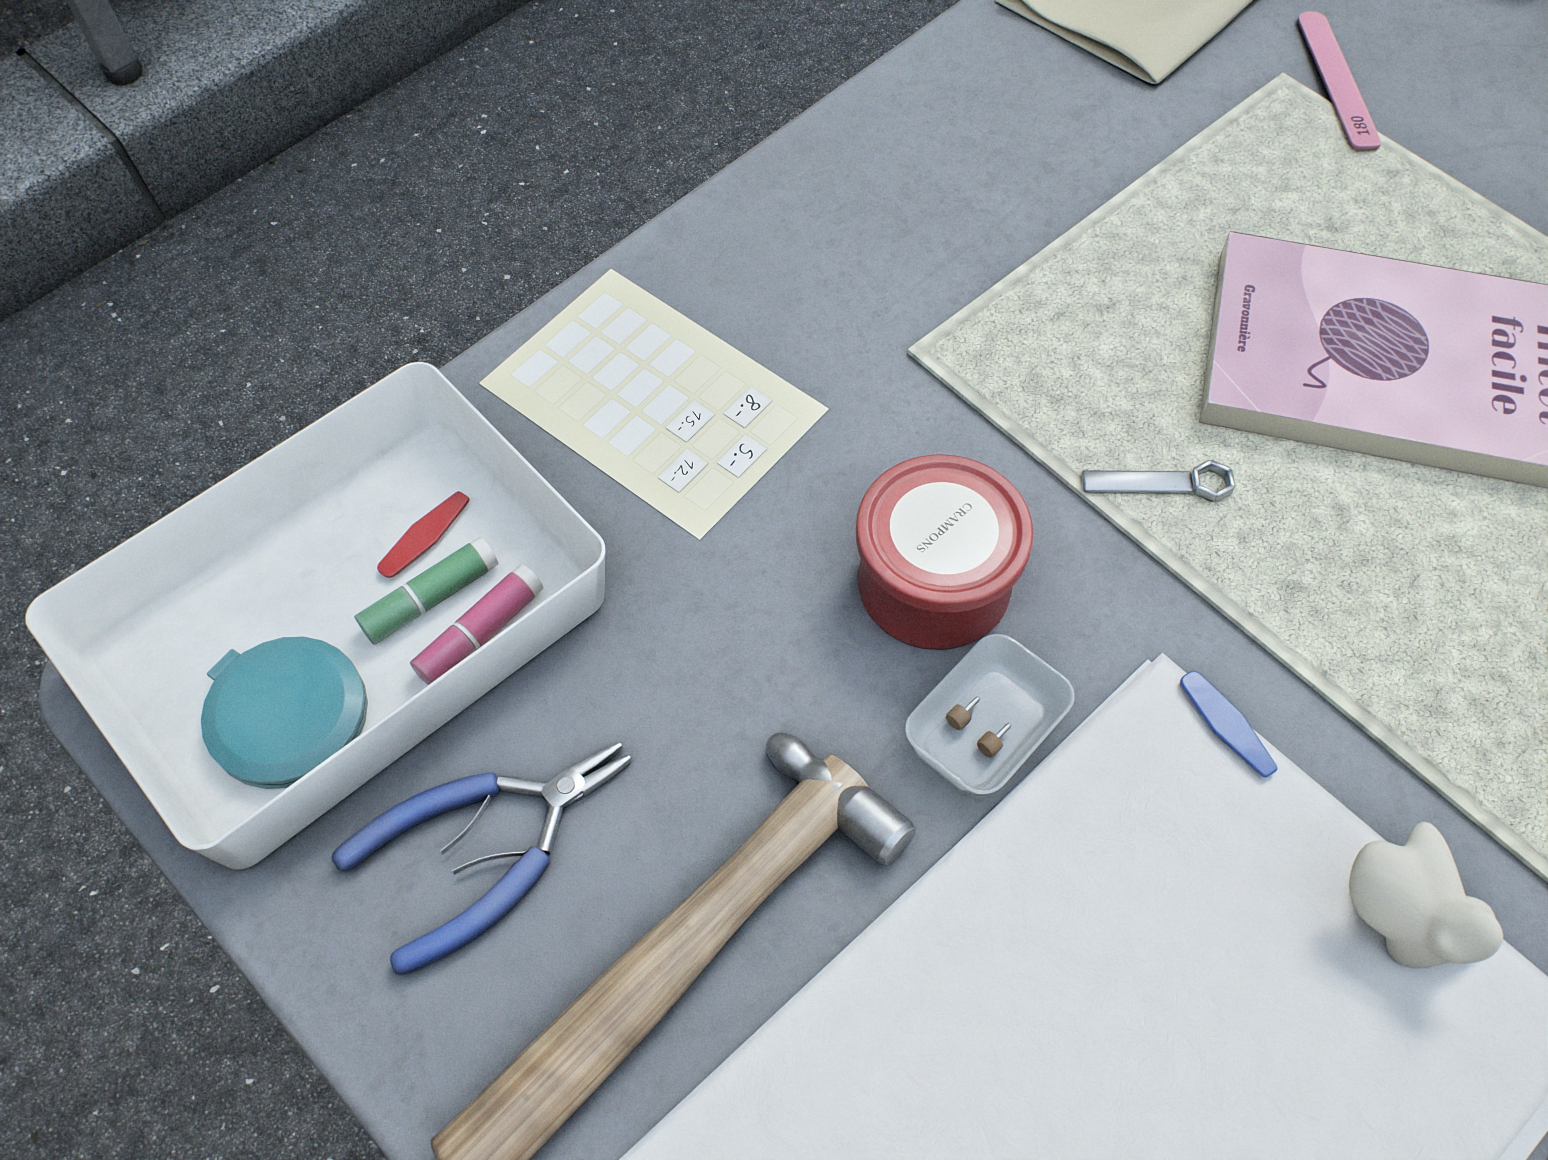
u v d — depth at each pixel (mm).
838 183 775
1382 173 768
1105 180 774
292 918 570
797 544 657
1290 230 748
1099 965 553
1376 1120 523
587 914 569
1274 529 654
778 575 649
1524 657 619
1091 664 624
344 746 560
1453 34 829
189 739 607
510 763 603
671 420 694
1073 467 673
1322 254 716
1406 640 624
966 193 770
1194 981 550
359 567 650
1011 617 636
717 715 613
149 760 595
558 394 703
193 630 635
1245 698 614
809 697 617
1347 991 547
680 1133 524
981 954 556
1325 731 606
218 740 592
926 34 836
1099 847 577
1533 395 670
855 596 643
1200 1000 546
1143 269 736
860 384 704
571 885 575
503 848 584
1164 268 736
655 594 644
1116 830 581
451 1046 544
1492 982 548
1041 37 833
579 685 621
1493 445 655
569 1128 528
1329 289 705
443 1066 540
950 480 615
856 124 798
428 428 689
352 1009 551
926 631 614
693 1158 519
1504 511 657
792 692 618
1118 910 564
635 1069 539
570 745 607
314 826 590
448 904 572
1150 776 593
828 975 552
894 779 597
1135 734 603
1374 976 550
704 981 555
